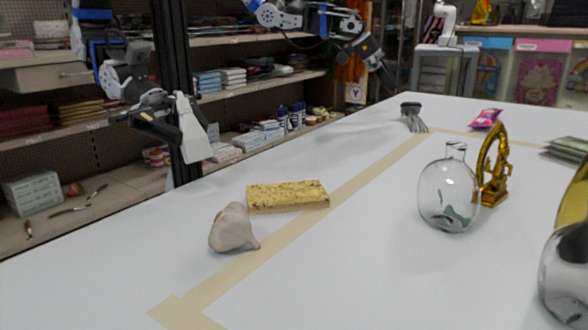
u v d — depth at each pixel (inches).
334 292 16.12
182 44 36.05
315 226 21.15
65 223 64.56
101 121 69.25
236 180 27.12
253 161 30.57
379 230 20.67
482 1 116.36
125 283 16.79
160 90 25.30
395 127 39.12
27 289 16.45
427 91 175.69
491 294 15.84
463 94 119.22
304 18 38.60
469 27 114.53
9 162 70.77
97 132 83.00
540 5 141.84
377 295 15.91
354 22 37.41
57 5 71.31
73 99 70.17
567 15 103.18
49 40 63.30
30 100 66.52
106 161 86.14
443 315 14.79
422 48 105.91
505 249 18.84
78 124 66.83
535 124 39.65
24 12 69.62
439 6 108.25
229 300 15.74
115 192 75.76
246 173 28.29
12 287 16.57
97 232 20.79
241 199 24.33
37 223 64.63
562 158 30.10
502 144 22.29
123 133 87.94
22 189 65.68
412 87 110.57
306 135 36.90
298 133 112.83
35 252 19.06
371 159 30.68
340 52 38.81
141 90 24.78
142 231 20.85
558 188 25.24
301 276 17.14
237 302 15.63
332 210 22.82
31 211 67.71
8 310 15.25
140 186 78.30
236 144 97.63
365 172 28.18
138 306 15.45
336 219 21.84
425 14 198.15
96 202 71.77
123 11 81.58
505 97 115.63
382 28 117.51
